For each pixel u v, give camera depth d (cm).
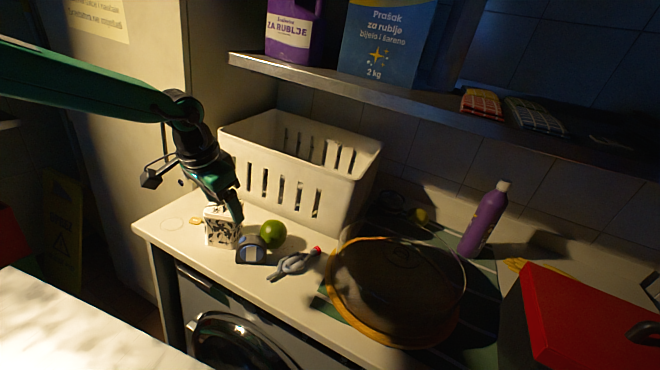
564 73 75.2
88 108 30.3
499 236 94.3
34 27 126.6
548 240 90.9
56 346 52.7
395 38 66.8
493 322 63.9
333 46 98.4
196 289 84.8
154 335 134.6
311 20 68.1
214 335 81.0
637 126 57.1
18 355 50.8
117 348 53.9
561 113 78.1
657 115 56.7
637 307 53.0
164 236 70.1
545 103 78.6
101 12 76.5
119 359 52.4
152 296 136.5
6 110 130.0
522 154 86.5
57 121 147.7
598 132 63.1
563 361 42.3
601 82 73.0
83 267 159.3
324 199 75.5
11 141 135.0
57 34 88.5
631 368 42.0
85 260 163.3
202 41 73.7
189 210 80.0
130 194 107.7
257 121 99.2
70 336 54.4
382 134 103.2
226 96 88.9
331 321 58.0
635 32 67.4
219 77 83.4
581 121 72.0
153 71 76.8
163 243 68.4
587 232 87.2
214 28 75.6
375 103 63.4
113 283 153.8
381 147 90.8
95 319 57.7
